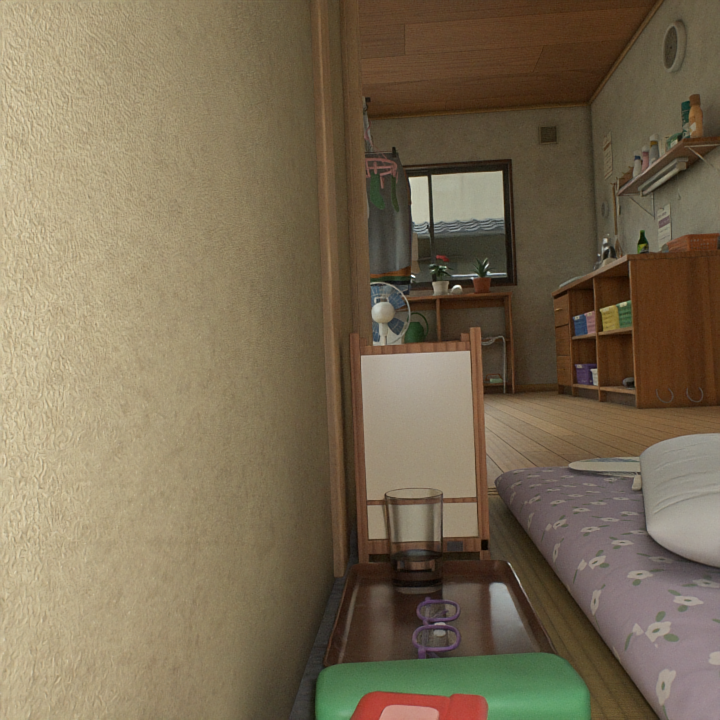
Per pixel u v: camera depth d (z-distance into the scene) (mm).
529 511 939
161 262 289
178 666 288
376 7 4107
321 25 868
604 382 4067
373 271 4201
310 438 702
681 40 3823
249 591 417
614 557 639
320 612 719
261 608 447
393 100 5560
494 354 5812
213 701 335
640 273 3411
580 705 397
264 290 502
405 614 705
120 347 244
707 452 746
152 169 283
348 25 1351
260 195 502
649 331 3406
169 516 286
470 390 915
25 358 182
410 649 617
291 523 571
